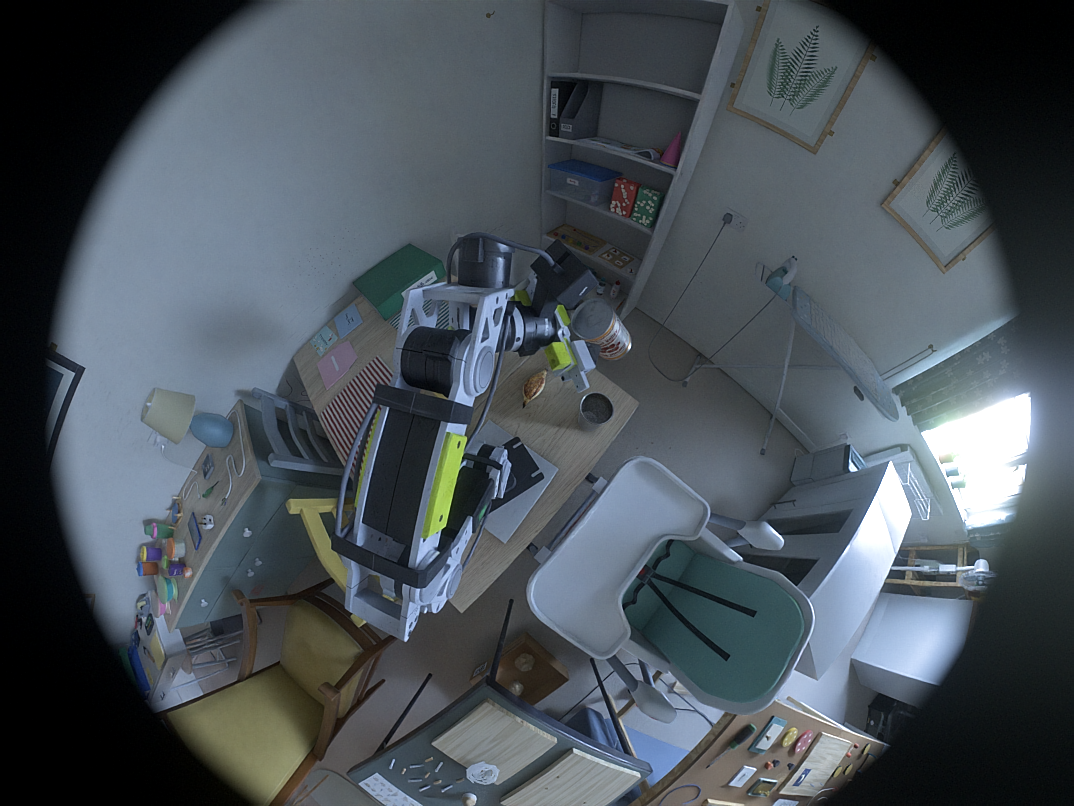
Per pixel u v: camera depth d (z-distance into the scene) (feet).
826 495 2.604
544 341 0.995
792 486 3.949
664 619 1.653
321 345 2.490
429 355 0.535
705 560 1.842
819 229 1.829
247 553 1.744
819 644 0.942
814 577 1.408
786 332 3.340
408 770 0.699
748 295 3.534
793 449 4.309
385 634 2.934
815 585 1.304
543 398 2.201
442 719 1.054
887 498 1.463
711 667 0.965
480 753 0.875
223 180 0.718
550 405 2.175
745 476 4.128
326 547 1.441
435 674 2.686
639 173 3.204
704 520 1.693
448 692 2.538
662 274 4.678
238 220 1.063
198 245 0.843
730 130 1.760
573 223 5.089
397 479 0.527
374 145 1.625
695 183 2.780
